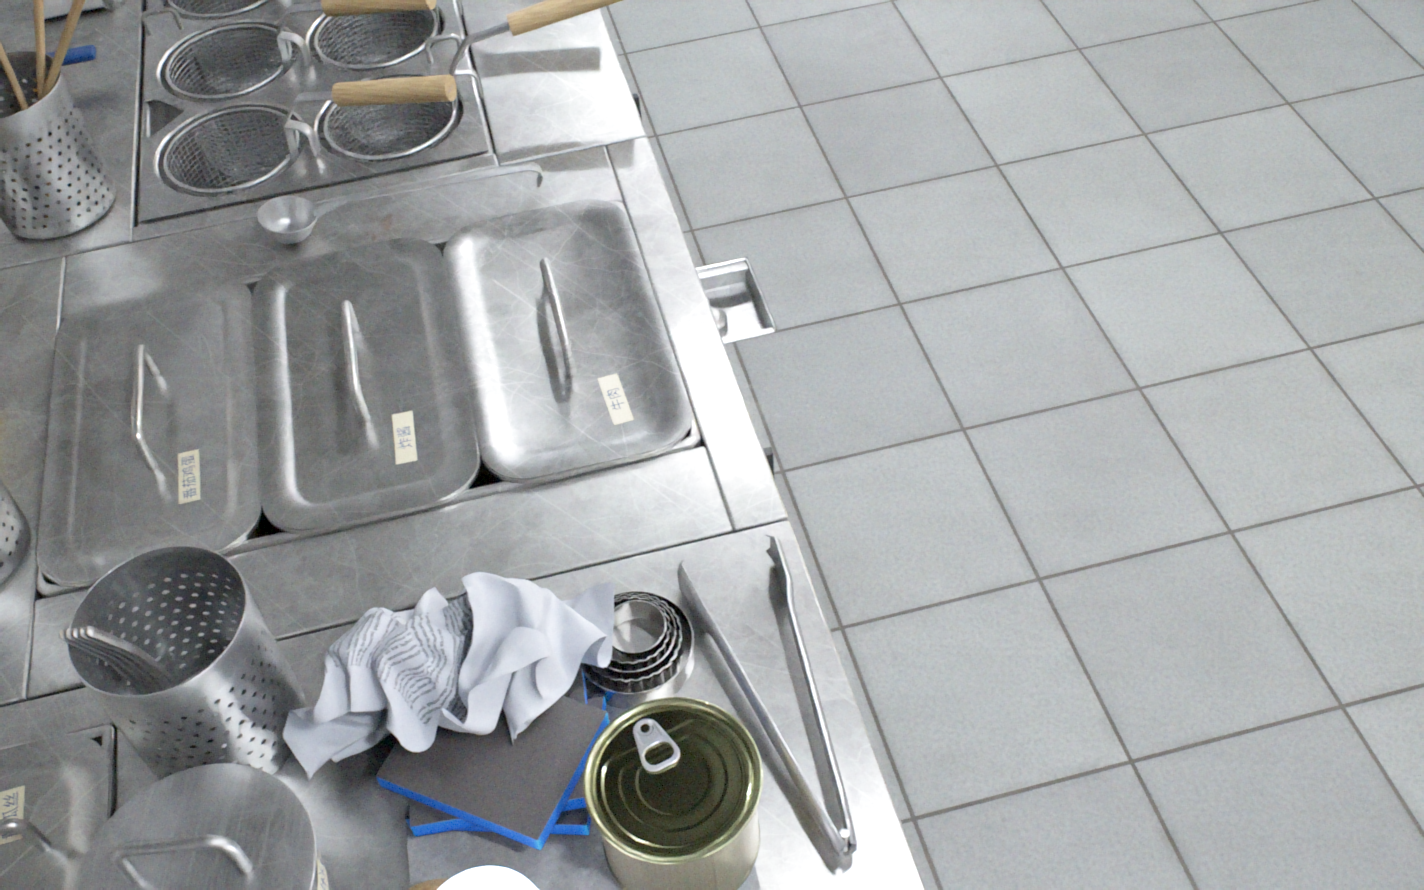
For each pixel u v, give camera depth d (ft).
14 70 4.247
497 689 2.851
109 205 4.380
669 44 9.546
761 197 8.403
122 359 3.916
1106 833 5.624
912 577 6.508
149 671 2.883
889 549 6.623
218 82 5.173
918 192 8.331
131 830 2.647
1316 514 6.584
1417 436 6.850
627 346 3.809
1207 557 6.467
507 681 2.862
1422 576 6.318
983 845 5.626
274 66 5.647
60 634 2.734
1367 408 6.989
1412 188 8.048
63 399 3.807
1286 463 6.796
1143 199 8.148
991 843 5.630
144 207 4.391
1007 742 5.919
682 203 8.417
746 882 2.790
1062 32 9.314
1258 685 6.014
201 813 2.650
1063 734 5.925
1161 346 7.366
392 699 2.820
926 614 6.369
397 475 3.560
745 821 2.591
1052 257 7.876
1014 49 9.224
